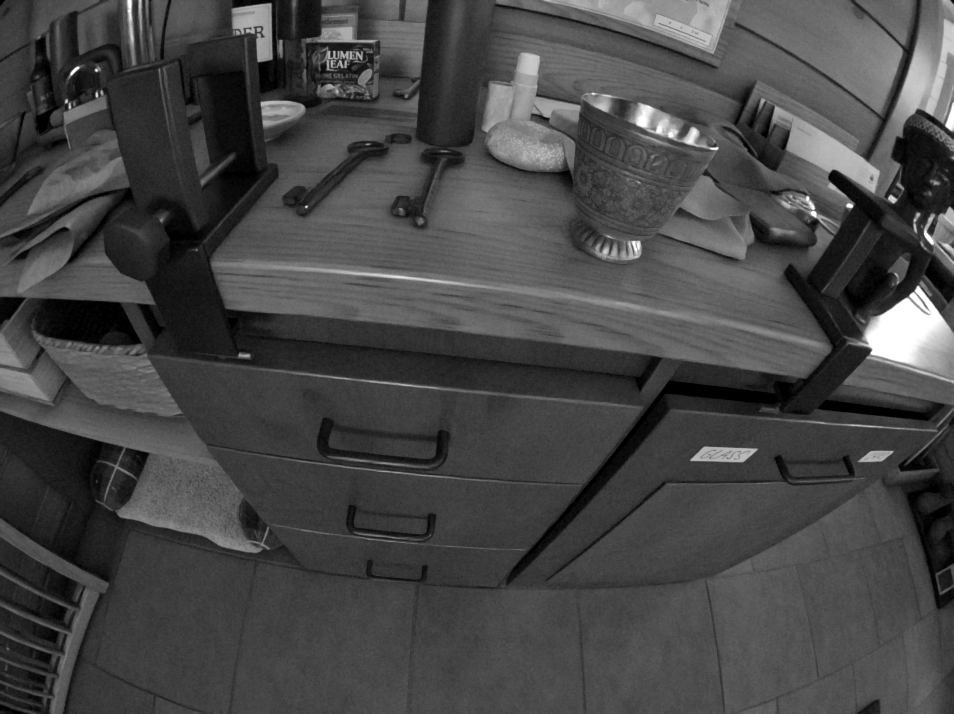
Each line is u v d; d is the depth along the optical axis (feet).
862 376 0.853
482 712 2.399
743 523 1.803
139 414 1.586
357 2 1.476
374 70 1.298
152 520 2.688
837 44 1.305
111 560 2.500
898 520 3.819
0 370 1.267
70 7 0.963
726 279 0.858
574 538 1.864
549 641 2.805
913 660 2.410
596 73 1.709
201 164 0.904
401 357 1.035
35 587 1.507
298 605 2.706
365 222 0.771
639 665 2.712
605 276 0.765
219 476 3.036
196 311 0.708
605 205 0.697
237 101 0.661
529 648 2.755
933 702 1.807
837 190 1.512
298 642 2.524
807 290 0.870
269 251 0.675
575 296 0.714
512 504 1.529
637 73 1.684
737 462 1.298
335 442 1.202
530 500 1.499
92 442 2.759
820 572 3.317
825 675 2.548
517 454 1.230
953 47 1.962
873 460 1.378
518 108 1.234
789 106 1.603
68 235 0.639
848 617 2.947
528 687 2.554
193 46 0.540
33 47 1.026
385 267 0.684
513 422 1.097
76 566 1.943
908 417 1.408
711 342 0.782
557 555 2.092
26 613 1.352
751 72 1.603
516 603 2.981
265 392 1.019
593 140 0.631
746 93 1.703
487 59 1.686
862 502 3.974
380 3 1.491
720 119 1.529
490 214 0.856
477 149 1.124
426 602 2.897
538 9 1.485
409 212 0.805
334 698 2.309
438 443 1.108
